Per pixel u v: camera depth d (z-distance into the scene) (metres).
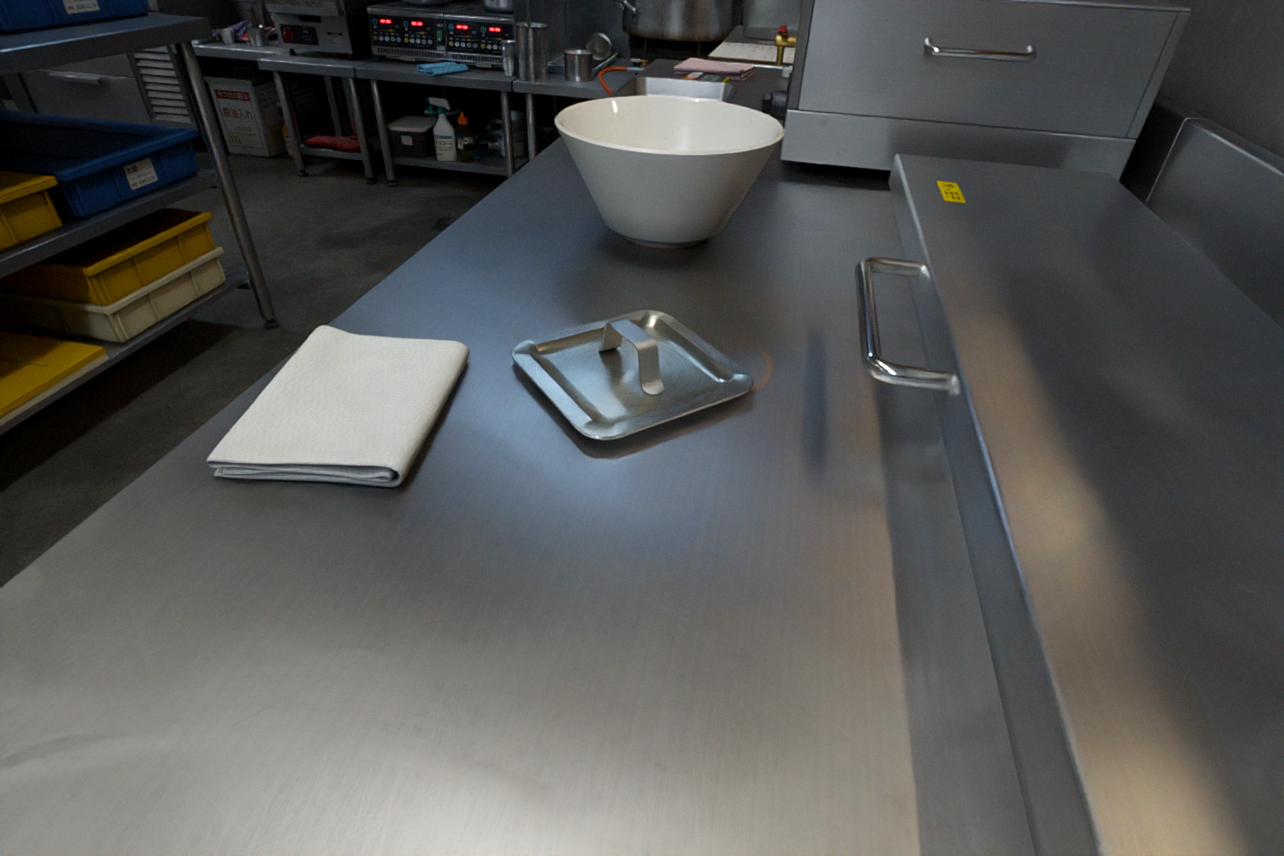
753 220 0.694
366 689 0.266
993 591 0.282
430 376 0.418
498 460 0.379
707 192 0.557
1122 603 0.252
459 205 2.996
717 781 0.243
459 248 0.609
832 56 0.747
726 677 0.276
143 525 0.330
